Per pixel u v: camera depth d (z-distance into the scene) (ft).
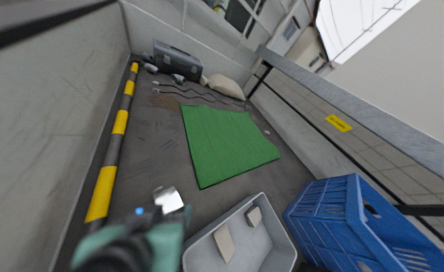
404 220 1.483
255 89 4.236
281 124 3.461
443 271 1.127
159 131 1.480
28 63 0.539
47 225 0.589
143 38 2.445
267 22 3.233
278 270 0.914
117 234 0.368
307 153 2.874
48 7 0.694
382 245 0.810
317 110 7.518
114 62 1.603
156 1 2.200
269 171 2.028
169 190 0.777
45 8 0.672
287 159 2.672
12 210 0.457
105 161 0.924
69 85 0.779
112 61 1.535
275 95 3.598
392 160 5.143
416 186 4.680
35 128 0.555
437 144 1.256
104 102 1.258
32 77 0.553
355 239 0.941
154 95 1.922
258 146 2.301
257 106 4.283
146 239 0.344
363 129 5.842
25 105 0.519
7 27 0.463
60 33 0.727
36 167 0.551
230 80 3.604
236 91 3.480
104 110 1.249
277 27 3.455
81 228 0.711
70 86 0.787
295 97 8.701
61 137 0.697
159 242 0.354
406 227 1.473
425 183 4.516
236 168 1.599
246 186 1.554
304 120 2.902
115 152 1.005
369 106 1.653
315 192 1.757
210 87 3.200
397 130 1.465
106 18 1.414
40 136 0.576
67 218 0.711
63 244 0.647
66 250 0.640
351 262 0.960
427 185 4.484
